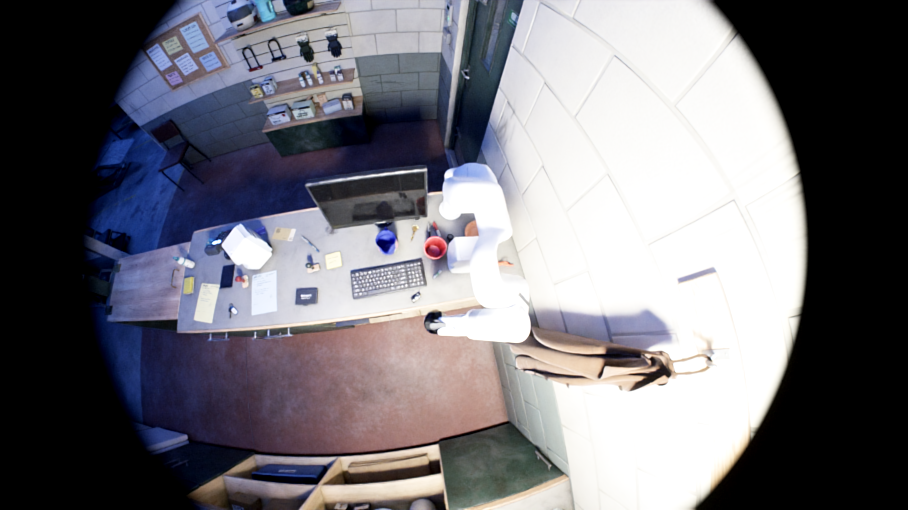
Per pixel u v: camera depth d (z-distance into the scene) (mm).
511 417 1464
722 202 253
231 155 2360
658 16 246
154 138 1654
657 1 230
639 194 432
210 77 1460
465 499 743
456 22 1367
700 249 305
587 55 465
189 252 947
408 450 1326
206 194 2102
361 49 1791
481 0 1063
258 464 1113
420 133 2676
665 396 367
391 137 2611
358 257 1039
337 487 908
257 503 739
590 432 632
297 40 1451
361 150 2492
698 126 265
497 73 1188
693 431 274
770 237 174
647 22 275
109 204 1870
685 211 328
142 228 1821
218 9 957
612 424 530
